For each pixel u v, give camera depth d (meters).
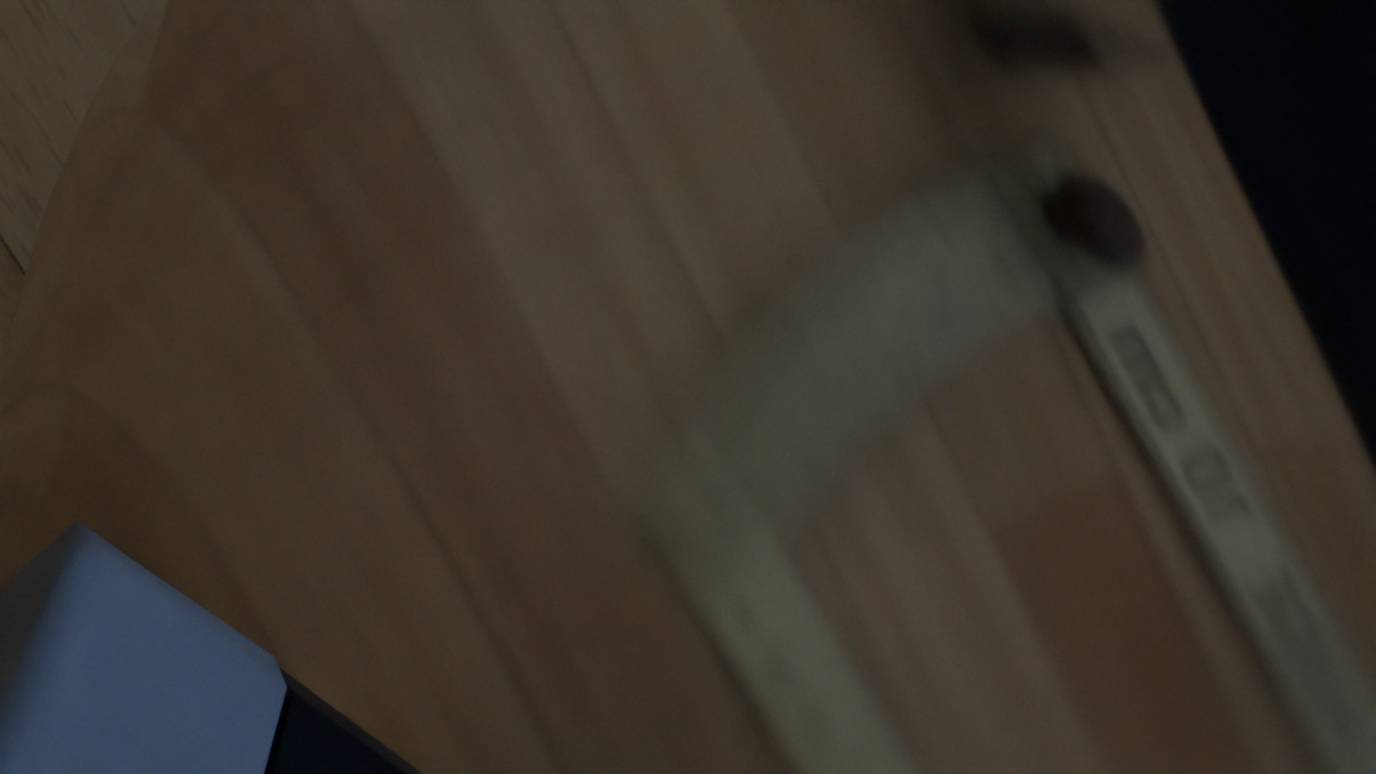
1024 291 0.111
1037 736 0.087
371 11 0.182
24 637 0.056
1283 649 0.086
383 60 0.172
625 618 0.104
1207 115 0.120
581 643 0.104
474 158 0.150
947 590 0.095
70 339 0.183
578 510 0.112
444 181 0.150
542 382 0.123
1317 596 0.087
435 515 0.119
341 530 0.124
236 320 0.154
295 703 0.060
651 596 0.104
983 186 0.121
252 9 0.203
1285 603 0.088
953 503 0.100
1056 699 0.088
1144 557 0.092
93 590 0.058
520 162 0.146
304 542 0.125
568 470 0.115
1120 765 0.084
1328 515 0.091
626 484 0.112
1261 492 0.093
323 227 0.156
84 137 0.232
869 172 0.126
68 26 0.478
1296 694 0.083
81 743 0.054
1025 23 0.135
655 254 0.128
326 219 0.156
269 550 0.127
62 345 0.184
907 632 0.094
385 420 0.130
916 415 0.106
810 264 0.121
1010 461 0.101
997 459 0.101
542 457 0.118
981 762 0.087
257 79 0.188
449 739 0.104
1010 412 0.104
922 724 0.090
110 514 0.147
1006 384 0.105
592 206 0.136
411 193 0.151
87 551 0.058
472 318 0.133
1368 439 0.094
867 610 0.096
